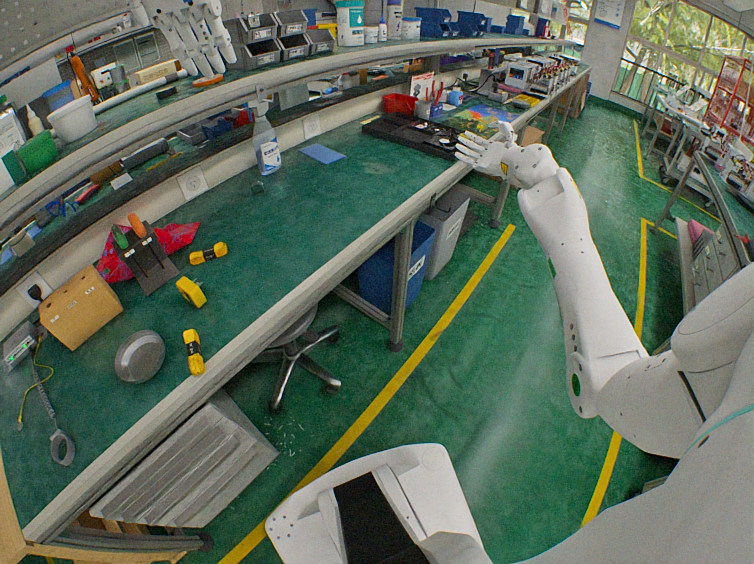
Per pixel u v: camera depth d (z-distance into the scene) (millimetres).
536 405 1185
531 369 1308
